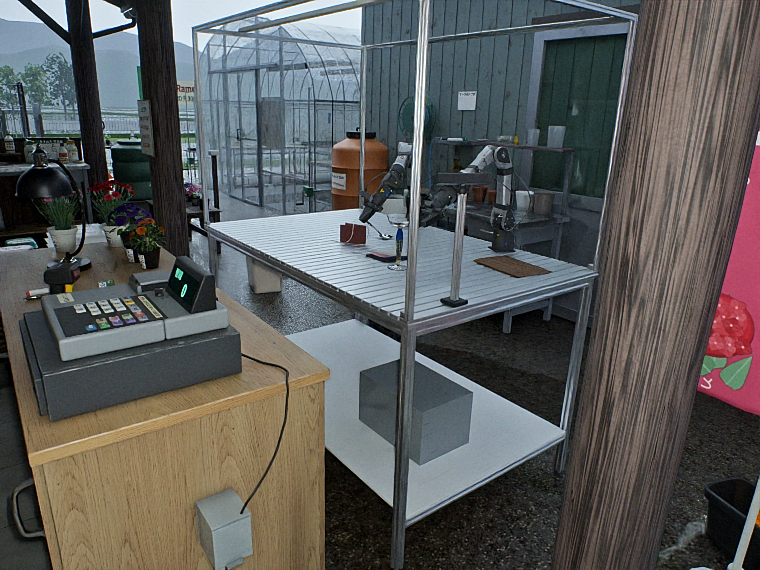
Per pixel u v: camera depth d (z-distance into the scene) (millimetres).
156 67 3657
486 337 3751
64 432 1055
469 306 1643
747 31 903
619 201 1096
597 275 2049
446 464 2007
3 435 2473
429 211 2048
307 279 1911
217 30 2437
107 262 2197
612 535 1239
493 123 4424
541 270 2019
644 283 1076
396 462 1672
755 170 1336
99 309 1254
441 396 2035
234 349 1283
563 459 2301
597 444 1223
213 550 1168
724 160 969
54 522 1051
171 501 1193
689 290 1044
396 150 5477
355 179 5202
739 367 1435
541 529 2016
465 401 2058
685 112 965
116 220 2218
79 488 1063
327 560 1848
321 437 1405
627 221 1082
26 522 1963
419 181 1386
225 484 1266
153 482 1155
